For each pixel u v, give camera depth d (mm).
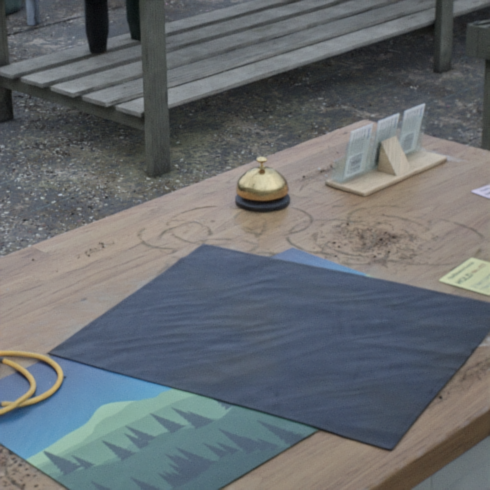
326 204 1934
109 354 1509
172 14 7068
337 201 1943
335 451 1297
